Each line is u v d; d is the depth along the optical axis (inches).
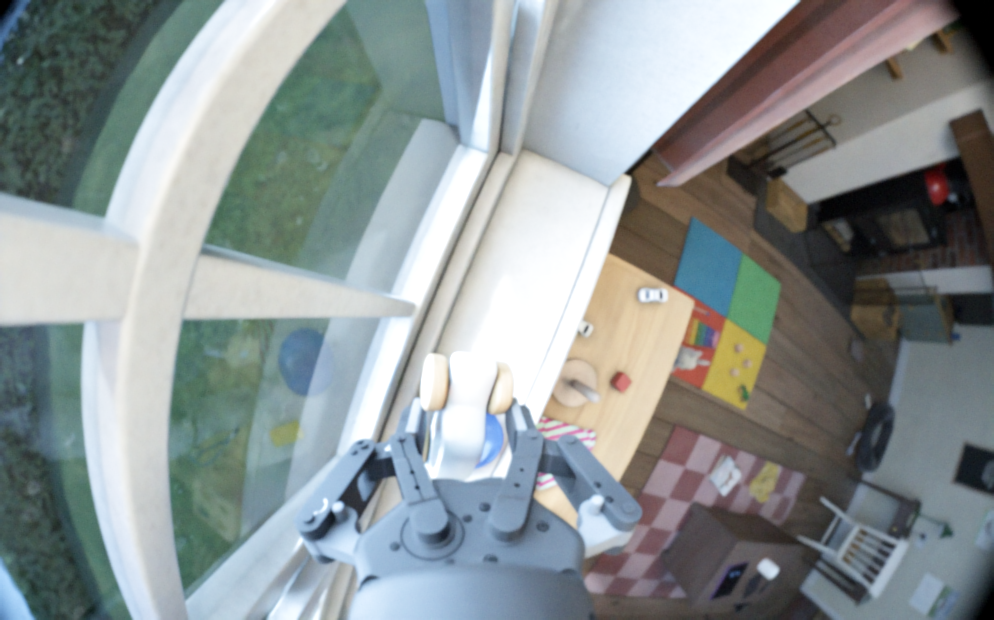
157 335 2.02
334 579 16.65
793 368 52.49
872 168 24.93
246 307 3.41
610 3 6.01
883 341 52.83
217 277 2.71
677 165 16.70
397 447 5.34
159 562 2.10
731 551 36.73
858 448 54.46
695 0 4.46
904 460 39.30
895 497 32.77
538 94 12.17
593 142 14.12
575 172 17.53
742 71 8.11
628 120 11.28
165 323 2.10
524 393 18.10
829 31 3.45
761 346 51.69
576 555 3.27
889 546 27.22
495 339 17.95
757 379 52.45
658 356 26.44
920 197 18.70
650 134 11.43
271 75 2.03
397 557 3.21
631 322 26.27
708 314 50.53
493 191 15.47
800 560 56.11
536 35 6.98
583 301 17.89
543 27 6.86
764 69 7.18
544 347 17.99
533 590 2.13
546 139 15.70
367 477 5.29
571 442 5.44
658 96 9.04
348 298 6.67
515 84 9.74
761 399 52.66
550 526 3.74
